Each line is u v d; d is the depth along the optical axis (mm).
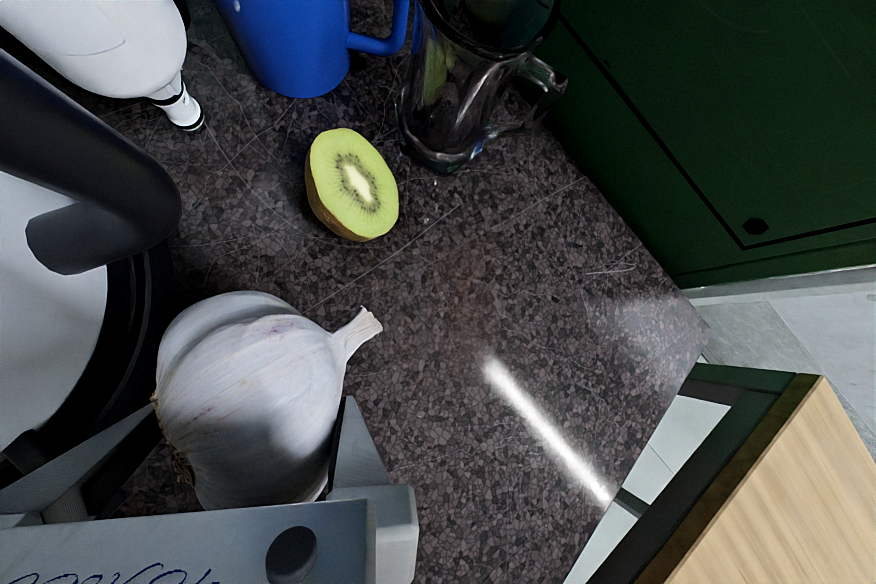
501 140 234
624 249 246
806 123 151
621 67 194
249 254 190
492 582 200
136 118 185
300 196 200
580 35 199
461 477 203
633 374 237
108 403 150
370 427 194
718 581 206
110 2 108
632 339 240
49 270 122
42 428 136
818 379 243
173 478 171
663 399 240
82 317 134
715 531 209
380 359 200
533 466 213
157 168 103
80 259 121
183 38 141
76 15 104
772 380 267
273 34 158
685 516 225
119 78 127
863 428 1004
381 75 219
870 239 166
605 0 177
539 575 206
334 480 71
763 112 160
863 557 233
